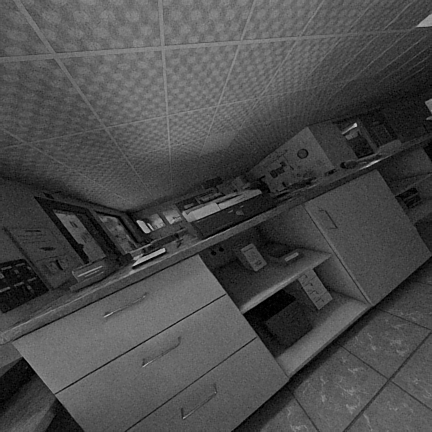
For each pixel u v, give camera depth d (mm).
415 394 518
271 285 727
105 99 1132
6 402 540
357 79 2399
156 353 518
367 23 1410
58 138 1295
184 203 5903
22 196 1515
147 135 1712
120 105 1227
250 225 639
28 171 1528
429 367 563
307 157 4105
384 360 629
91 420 456
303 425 549
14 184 1523
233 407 556
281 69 1543
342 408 551
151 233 5484
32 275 1090
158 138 1846
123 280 503
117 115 1306
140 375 499
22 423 429
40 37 722
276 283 727
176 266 567
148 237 5444
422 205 1135
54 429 688
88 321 483
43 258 1260
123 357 494
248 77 1473
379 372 602
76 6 678
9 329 426
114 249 2589
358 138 9037
